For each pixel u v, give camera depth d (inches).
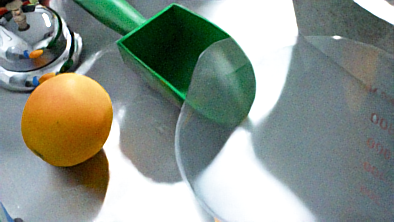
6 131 21.03
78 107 18.08
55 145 18.09
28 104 18.51
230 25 22.84
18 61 21.50
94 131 18.37
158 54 21.84
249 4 23.43
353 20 18.36
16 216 18.79
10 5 21.38
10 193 19.36
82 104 18.15
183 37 21.68
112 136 20.26
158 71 21.62
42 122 18.01
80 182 19.27
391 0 22.46
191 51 21.56
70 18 24.33
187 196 18.42
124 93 21.40
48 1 25.19
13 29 21.60
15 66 21.67
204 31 20.76
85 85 18.55
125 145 19.95
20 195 19.26
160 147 19.71
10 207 19.03
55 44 21.77
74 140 18.15
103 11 21.88
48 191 19.22
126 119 20.64
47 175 19.61
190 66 21.46
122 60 22.44
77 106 18.08
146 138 20.02
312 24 20.58
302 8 20.52
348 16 18.46
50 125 17.95
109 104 19.03
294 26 22.35
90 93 18.45
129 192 18.79
